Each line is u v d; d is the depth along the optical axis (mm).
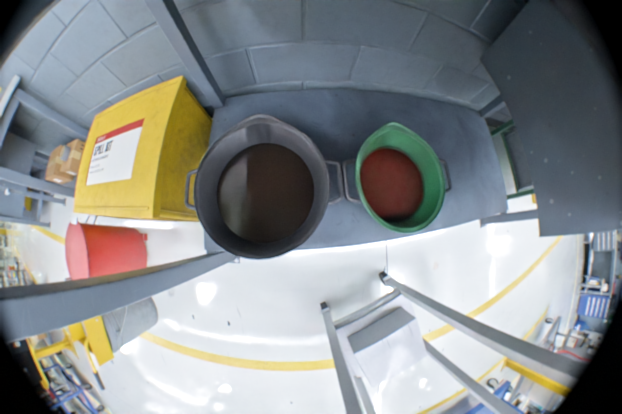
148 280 226
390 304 473
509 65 225
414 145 547
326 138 621
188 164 616
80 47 183
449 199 572
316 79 686
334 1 337
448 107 677
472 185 585
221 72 579
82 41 172
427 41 422
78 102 381
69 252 290
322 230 551
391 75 632
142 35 301
